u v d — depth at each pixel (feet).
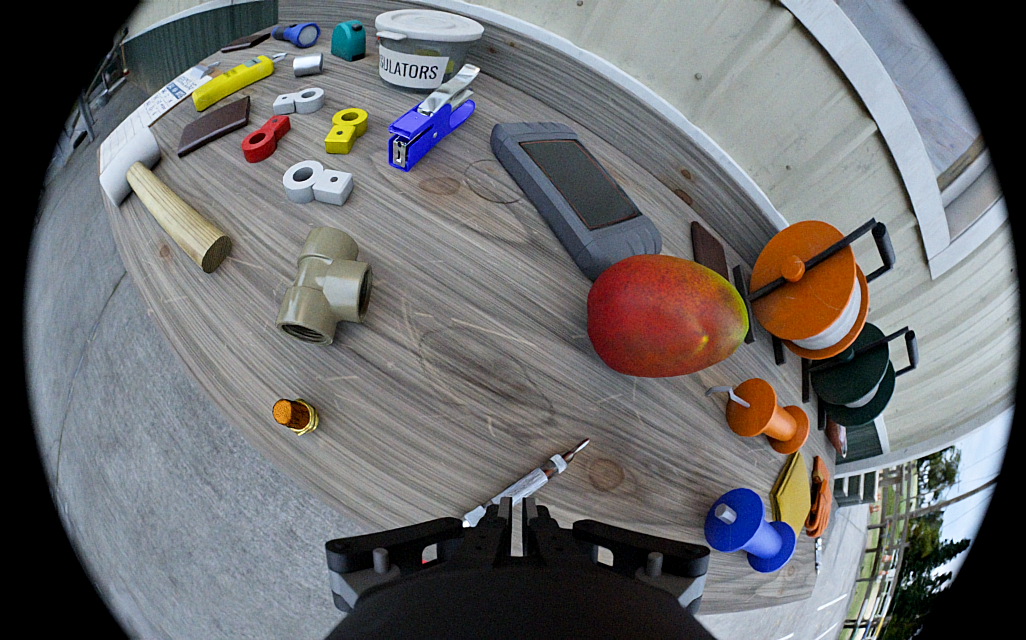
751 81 0.898
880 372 0.861
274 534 2.033
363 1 1.010
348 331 0.657
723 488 0.880
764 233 1.377
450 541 0.320
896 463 1.611
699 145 1.243
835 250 0.810
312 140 0.811
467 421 0.685
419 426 0.641
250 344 0.544
